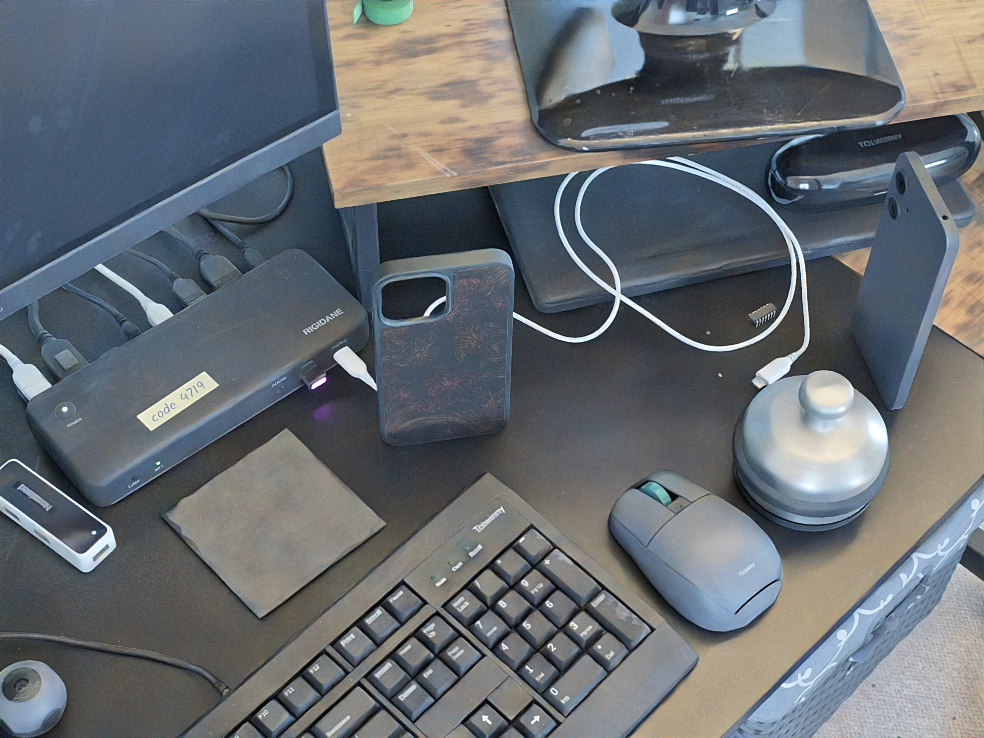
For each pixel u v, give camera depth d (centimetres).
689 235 113.5
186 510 100.6
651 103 104.4
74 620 96.6
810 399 96.3
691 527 96.3
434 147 103.6
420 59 108.7
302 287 108.7
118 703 93.3
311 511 100.7
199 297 109.5
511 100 106.3
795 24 109.0
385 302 112.0
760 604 96.1
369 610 94.5
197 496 101.2
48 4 80.7
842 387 96.7
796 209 114.0
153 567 98.8
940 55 109.6
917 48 110.0
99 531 98.2
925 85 107.7
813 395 96.3
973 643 181.1
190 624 96.5
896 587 155.2
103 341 109.6
